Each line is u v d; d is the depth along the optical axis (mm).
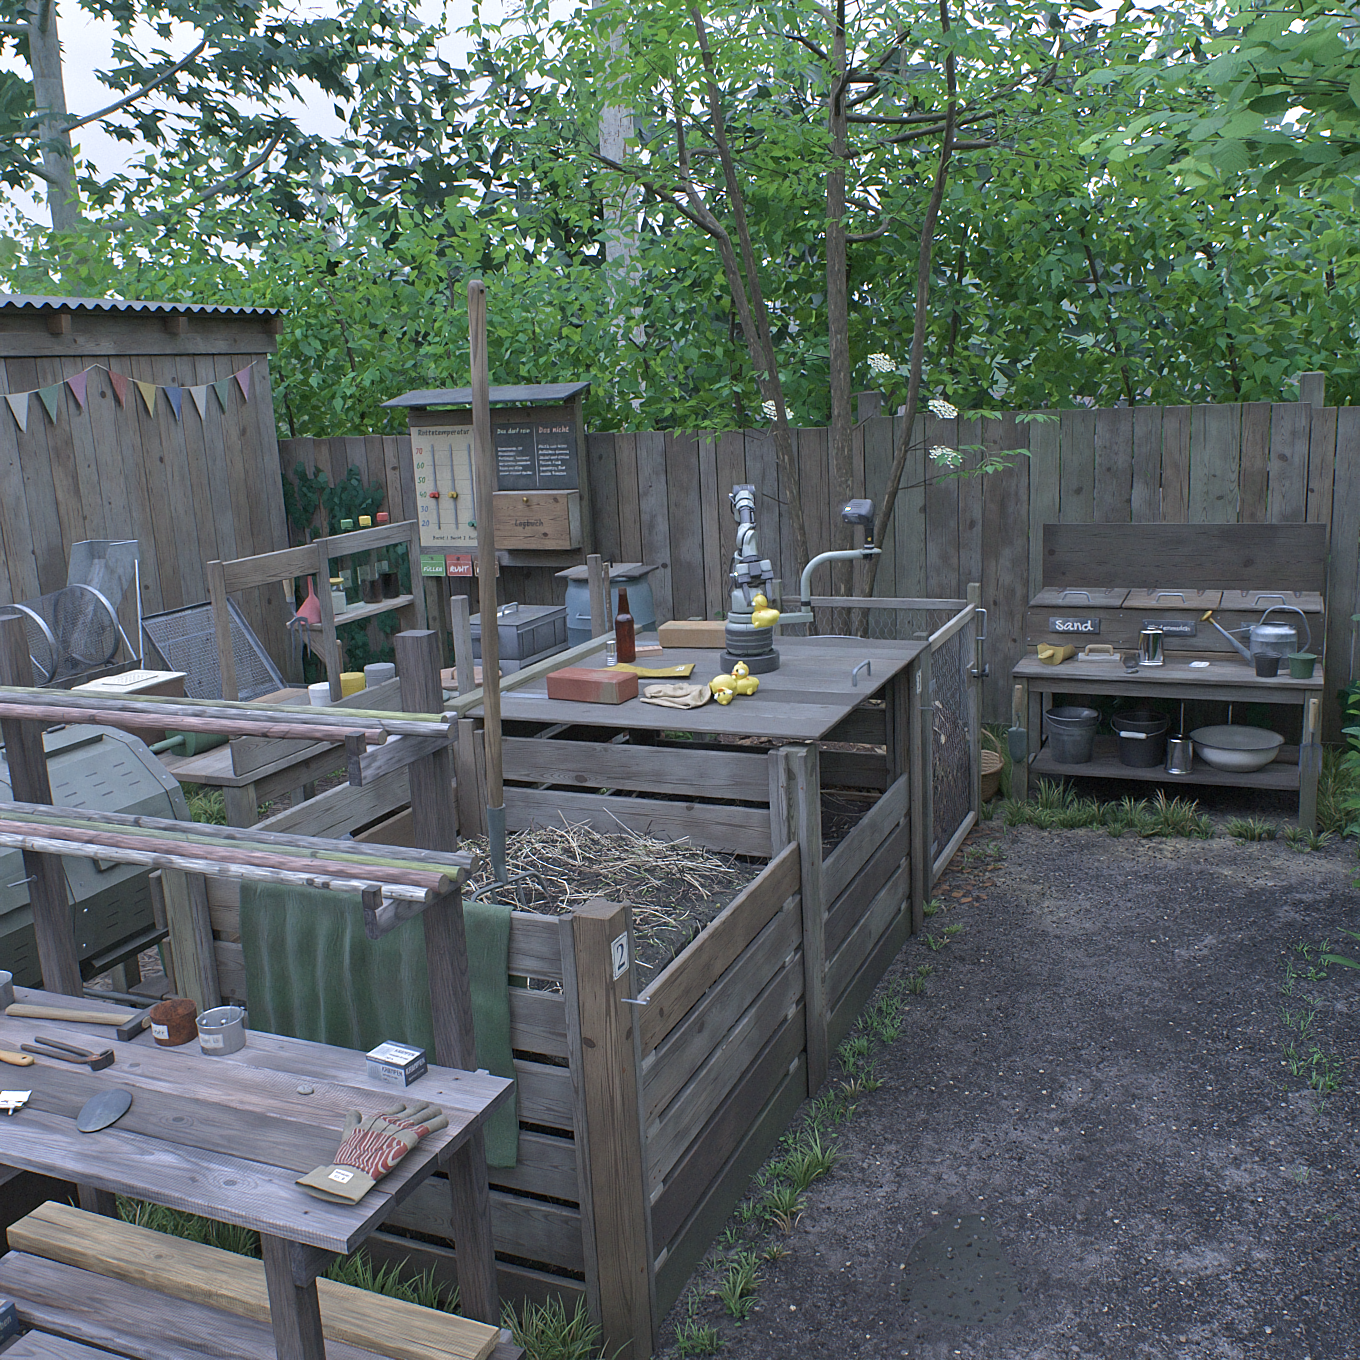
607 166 6037
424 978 2542
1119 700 6035
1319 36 2819
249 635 6785
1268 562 5618
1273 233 14238
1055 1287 2720
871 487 6327
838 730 4417
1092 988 3981
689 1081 2790
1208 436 5695
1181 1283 2706
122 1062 2285
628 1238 2469
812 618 4053
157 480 6697
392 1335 2261
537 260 7210
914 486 5660
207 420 6992
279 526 7528
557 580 7116
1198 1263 2769
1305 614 5246
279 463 7506
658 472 6747
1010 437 6025
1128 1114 3321
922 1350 2567
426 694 2071
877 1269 2805
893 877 4208
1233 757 5270
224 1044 2287
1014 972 4115
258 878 2067
